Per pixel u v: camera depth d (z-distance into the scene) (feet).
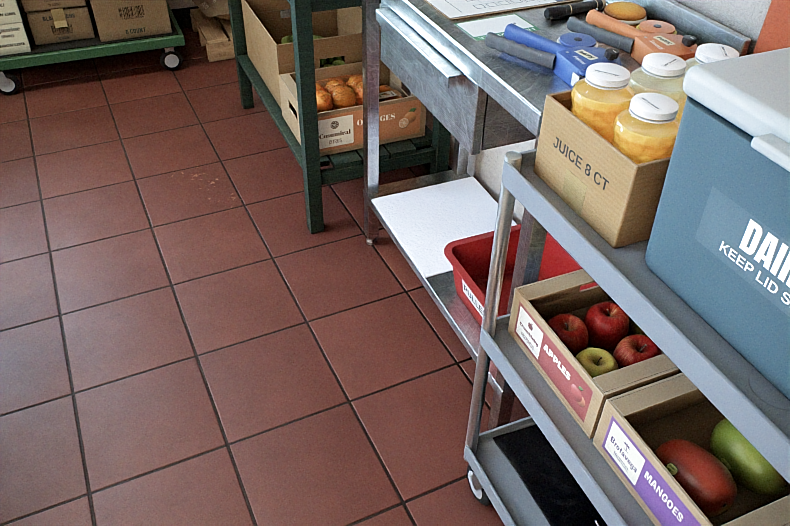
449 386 5.974
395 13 5.027
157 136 9.060
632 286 2.711
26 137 8.977
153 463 5.342
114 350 6.215
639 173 2.769
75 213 7.754
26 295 6.734
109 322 6.479
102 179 8.278
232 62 10.800
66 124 9.250
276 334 6.403
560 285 4.007
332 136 7.203
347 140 7.303
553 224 3.117
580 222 3.144
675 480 3.046
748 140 2.253
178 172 8.422
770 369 2.415
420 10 4.633
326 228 7.633
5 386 5.884
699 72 2.388
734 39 3.915
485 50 4.160
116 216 7.726
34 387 5.882
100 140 8.955
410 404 5.819
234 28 8.932
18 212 7.750
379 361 6.175
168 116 9.466
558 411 3.752
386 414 5.736
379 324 6.525
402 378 6.031
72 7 9.705
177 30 10.327
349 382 5.986
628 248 3.008
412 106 7.366
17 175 8.307
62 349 6.213
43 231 7.499
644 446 3.181
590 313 4.028
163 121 9.360
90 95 9.886
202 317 6.552
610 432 3.413
